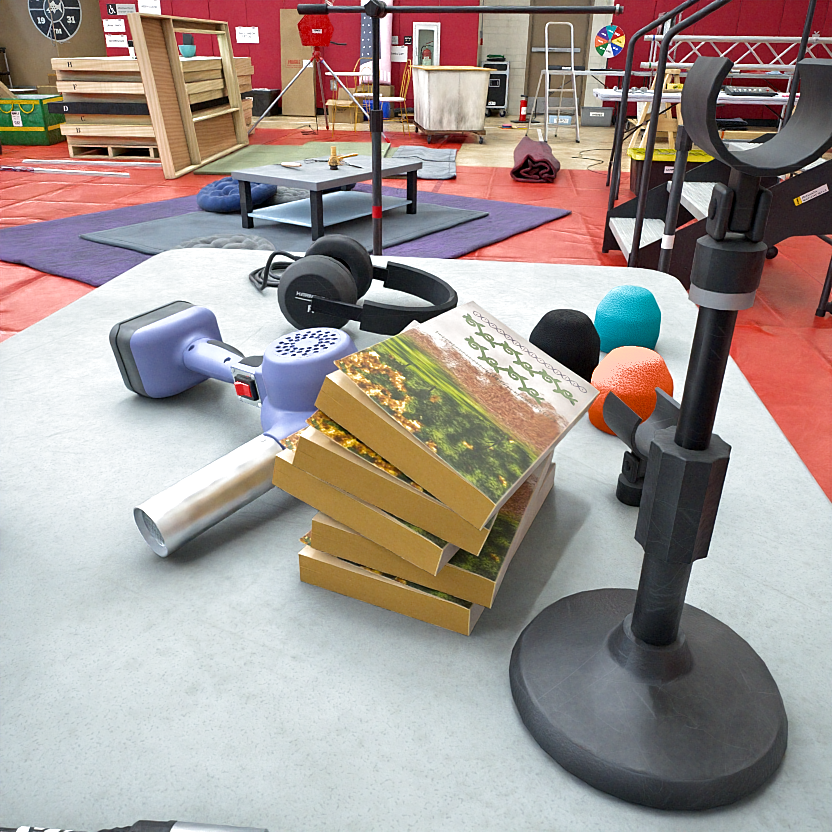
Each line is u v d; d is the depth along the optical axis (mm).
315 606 416
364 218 4742
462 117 8511
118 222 4595
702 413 288
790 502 519
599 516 500
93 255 3878
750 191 251
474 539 366
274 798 310
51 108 6968
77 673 370
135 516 451
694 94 246
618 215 4026
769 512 508
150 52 6002
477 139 9131
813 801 312
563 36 12108
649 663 334
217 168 6522
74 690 360
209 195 4816
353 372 370
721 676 344
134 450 572
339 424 378
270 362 512
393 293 945
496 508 357
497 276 1021
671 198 1624
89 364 723
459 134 9614
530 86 12492
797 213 3048
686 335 821
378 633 398
